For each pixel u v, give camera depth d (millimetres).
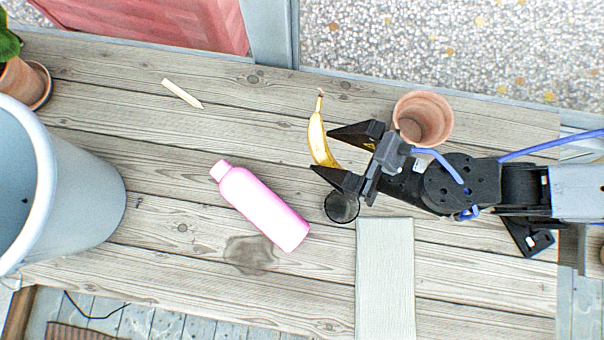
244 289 626
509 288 625
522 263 634
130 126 688
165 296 623
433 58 1606
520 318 614
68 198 459
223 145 680
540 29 1639
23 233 381
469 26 1641
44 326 1373
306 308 619
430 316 616
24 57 720
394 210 654
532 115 692
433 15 1653
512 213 356
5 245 551
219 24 1173
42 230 394
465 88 1576
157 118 692
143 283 628
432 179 318
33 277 630
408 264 629
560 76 1589
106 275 631
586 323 1372
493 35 1631
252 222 592
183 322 1378
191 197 660
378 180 399
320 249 640
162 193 661
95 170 551
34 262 475
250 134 685
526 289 625
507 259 635
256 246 641
